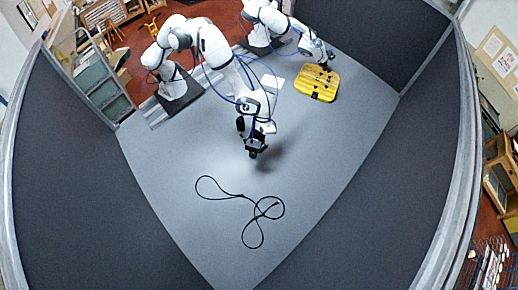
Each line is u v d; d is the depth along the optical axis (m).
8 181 0.105
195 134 1.026
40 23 0.652
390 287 0.152
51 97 0.383
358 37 1.256
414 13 0.790
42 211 0.179
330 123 1.101
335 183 0.930
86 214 0.322
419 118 0.512
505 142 1.192
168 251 0.622
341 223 0.528
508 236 1.243
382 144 0.831
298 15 1.520
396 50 1.080
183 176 0.911
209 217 0.827
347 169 0.969
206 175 0.915
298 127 1.076
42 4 0.660
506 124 1.262
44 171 0.236
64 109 0.460
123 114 1.737
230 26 2.975
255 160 0.972
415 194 0.263
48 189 0.226
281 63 1.333
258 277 0.712
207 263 0.727
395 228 0.248
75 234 0.241
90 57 1.276
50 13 0.860
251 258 0.752
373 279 0.193
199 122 1.063
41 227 0.156
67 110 0.484
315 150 1.013
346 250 0.347
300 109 1.137
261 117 0.801
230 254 0.755
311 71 1.306
